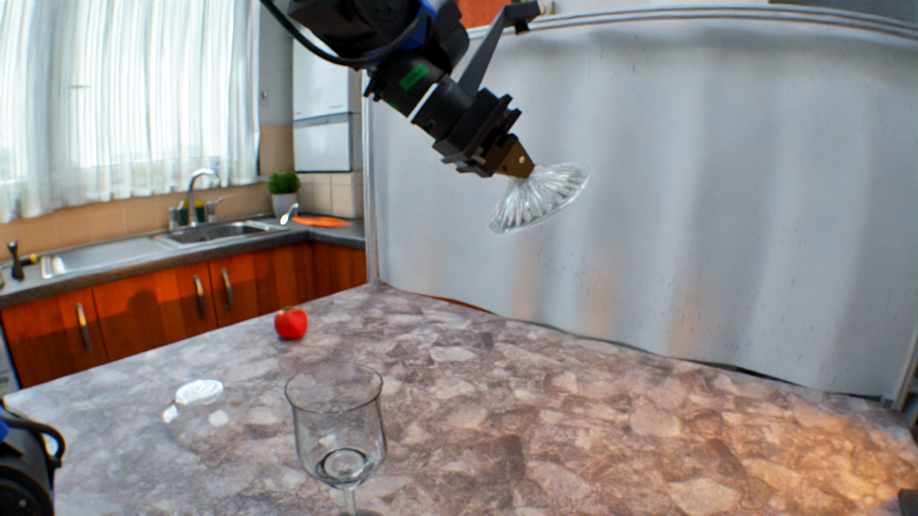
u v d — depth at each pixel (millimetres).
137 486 343
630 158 661
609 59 640
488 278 886
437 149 420
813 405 468
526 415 523
